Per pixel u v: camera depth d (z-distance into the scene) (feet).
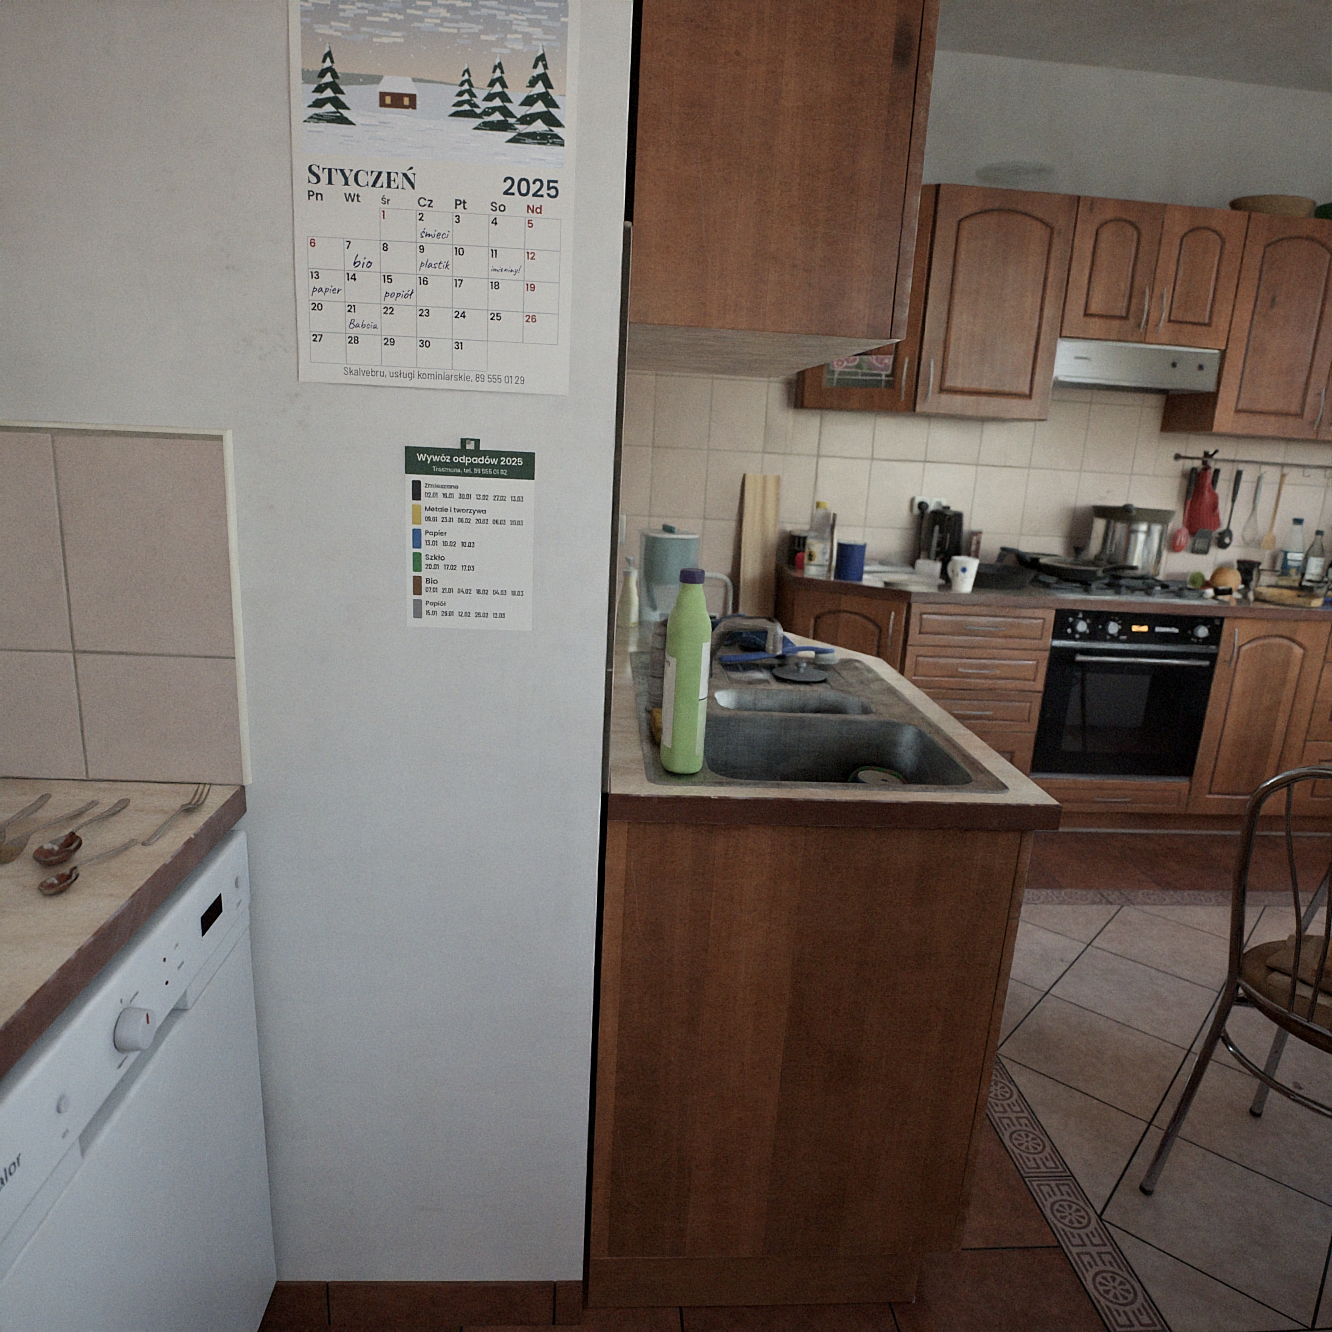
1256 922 9.042
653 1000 4.232
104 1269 2.694
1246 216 10.015
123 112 3.152
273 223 3.272
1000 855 4.156
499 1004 4.113
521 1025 4.146
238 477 3.483
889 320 3.493
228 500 3.476
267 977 4.011
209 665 3.629
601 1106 4.359
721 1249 4.617
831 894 4.152
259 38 3.123
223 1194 3.623
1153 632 10.250
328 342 3.376
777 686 5.714
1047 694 10.356
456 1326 4.529
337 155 3.223
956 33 9.905
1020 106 10.560
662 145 3.294
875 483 11.525
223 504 3.479
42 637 3.561
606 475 3.566
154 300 3.310
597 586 3.672
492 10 3.140
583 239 3.351
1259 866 10.317
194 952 3.267
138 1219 2.907
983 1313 4.742
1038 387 10.346
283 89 3.167
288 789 3.803
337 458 3.489
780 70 3.255
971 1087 4.464
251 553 3.556
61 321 3.307
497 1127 4.274
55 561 3.492
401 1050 4.141
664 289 3.417
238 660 3.631
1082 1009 7.462
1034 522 11.773
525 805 3.884
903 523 11.673
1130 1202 5.509
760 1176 4.518
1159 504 11.814
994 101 10.531
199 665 3.626
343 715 3.739
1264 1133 6.133
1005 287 10.056
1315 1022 4.835
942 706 10.322
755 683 5.866
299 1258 4.396
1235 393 10.496
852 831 4.081
